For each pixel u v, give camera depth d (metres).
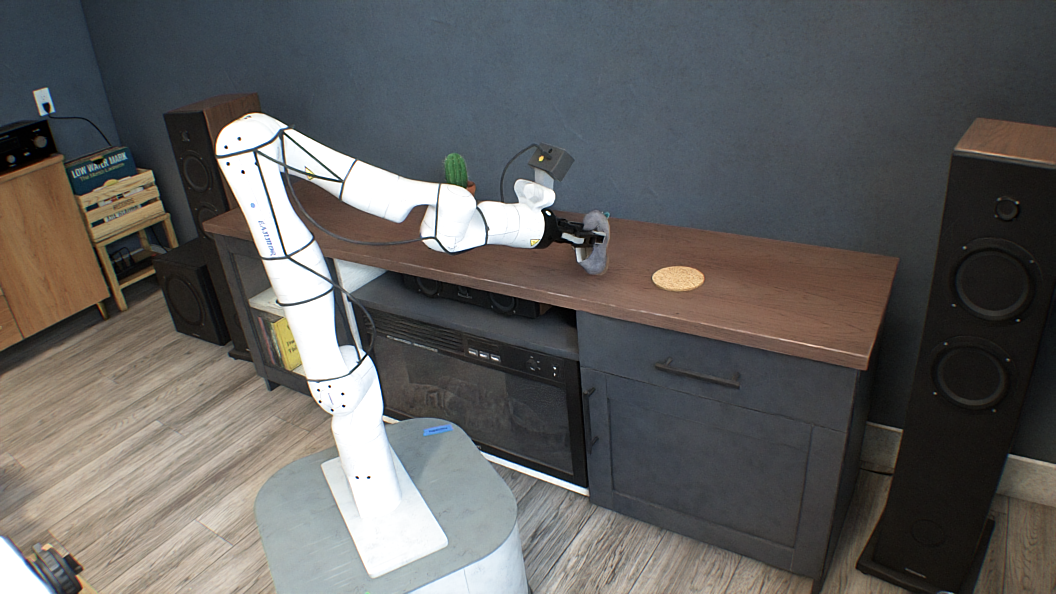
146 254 3.245
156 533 1.681
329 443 1.976
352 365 1.147
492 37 1.765
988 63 1.184
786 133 1.464
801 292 1.240
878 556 1.343
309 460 1.447
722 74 1.485
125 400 2.276
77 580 0.883
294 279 1.036
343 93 2.152
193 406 2.210
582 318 1.342
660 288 1.309
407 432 1.507
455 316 1.615
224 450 1.983
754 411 1.215
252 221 0.999
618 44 1.587
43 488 1.866
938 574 1.259
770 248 1.421
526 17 1.685
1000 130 1.046
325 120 2.252
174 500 1.794
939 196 1.340
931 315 1.085
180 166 2.121
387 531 1.229
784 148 1.481
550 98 1.752
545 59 1.710
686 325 1.199
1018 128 1.051
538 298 1.362
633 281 1.346
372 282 1.832
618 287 1.329
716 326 1.166
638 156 1.689
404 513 1.268
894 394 1.579
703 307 1.227
